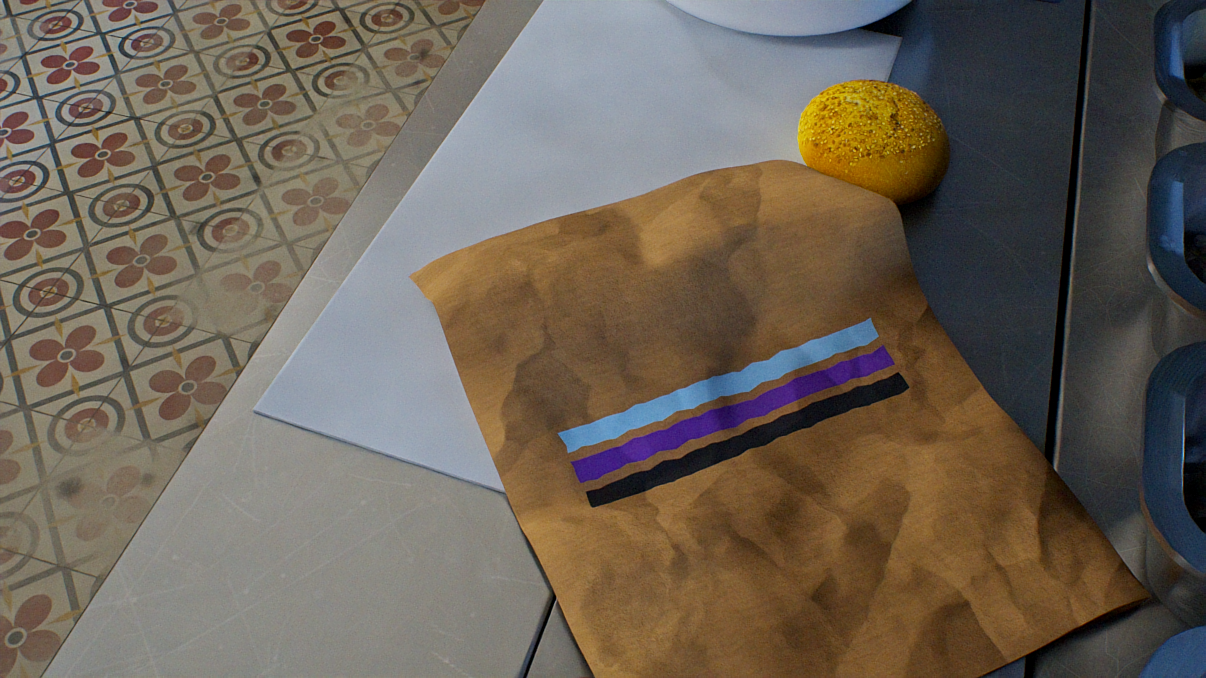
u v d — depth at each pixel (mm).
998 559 440
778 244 501
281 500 468
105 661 425
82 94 2093
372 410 494
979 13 674
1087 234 561
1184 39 574
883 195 556
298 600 439
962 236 558
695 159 593
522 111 620
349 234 565
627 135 606
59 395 1652
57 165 1970
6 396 1653
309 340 520
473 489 470
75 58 2163
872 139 552
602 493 463
